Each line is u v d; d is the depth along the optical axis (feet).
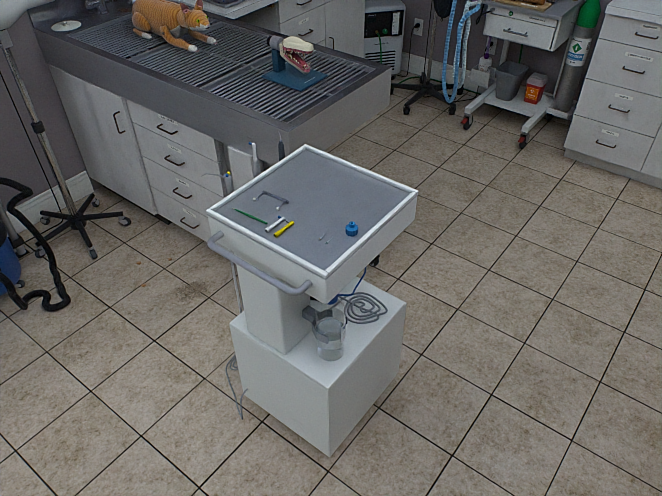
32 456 6.394
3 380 7.175
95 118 8.573
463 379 7.106
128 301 8.184
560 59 11.440
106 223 9.548
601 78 9.480
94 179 9.920
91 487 6.116
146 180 8.715
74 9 8.566
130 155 8.515
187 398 6.944
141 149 8.325
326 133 6.499
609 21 8.931
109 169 9.282
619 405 6.799
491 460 6.294
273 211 4.760
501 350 7.440
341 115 6.598
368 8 12.106
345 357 5.378
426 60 13.400
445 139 11.467
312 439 6.030
